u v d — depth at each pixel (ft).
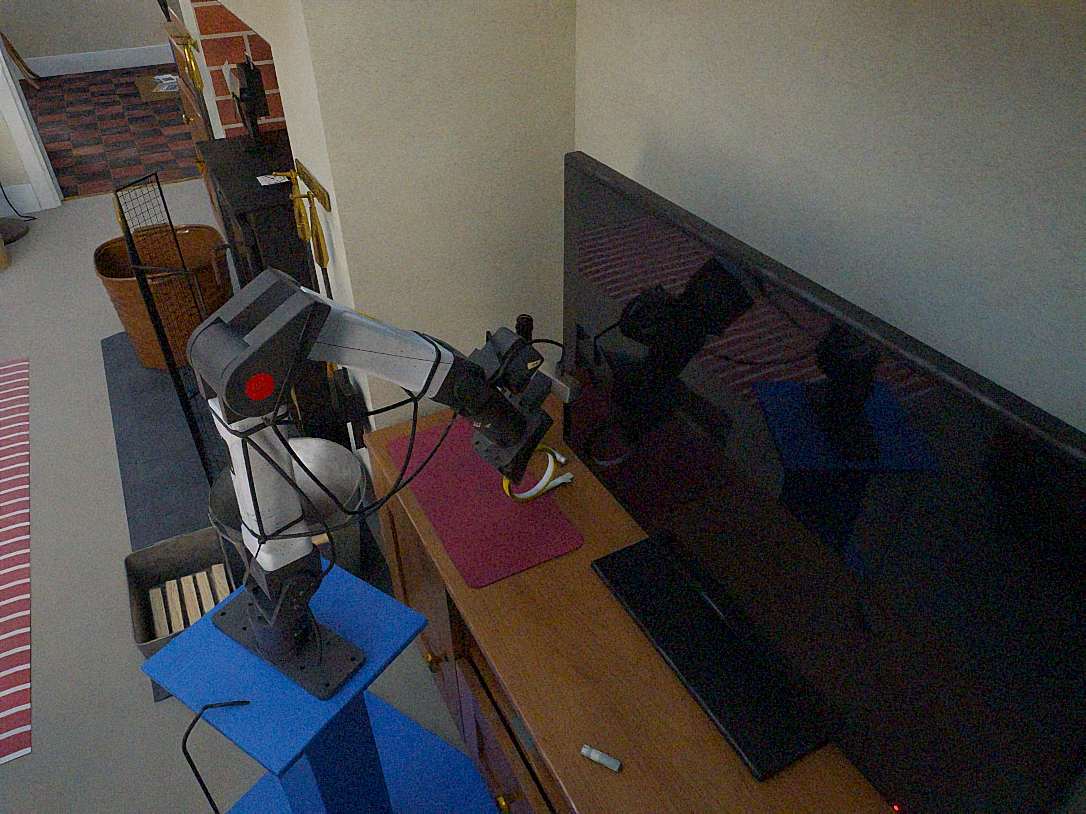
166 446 6.759
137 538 5.911
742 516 2.628
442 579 3.402
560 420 4.278
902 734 2.230
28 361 7.931
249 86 5.742
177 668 2.944
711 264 2.380
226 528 4.834
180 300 7.383
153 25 18.025
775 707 2.820
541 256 4.433
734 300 2.332
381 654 2.991
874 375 1.933
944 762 2.111
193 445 6.769
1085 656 1.643
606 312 3.055
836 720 2.492
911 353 1.827
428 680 4.915
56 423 7.098
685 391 2.716
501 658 3.040
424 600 4.161
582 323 3.266
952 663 1.981
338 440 6.511
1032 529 1.667
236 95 5.846
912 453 1.898
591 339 3.236
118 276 7.871
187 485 6.350
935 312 2.474
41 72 17.436
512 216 4.203
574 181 2.978
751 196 3.066
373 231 3.863
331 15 3.266
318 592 3.238
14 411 7.218
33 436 6.945
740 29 2.861
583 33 3.777
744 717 2.788
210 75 6.704
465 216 4.066
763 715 2.794
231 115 6.931
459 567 3.405
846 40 2.473
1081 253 2.029
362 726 3.409
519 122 3.934
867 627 2.229
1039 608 1.708
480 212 4.096
